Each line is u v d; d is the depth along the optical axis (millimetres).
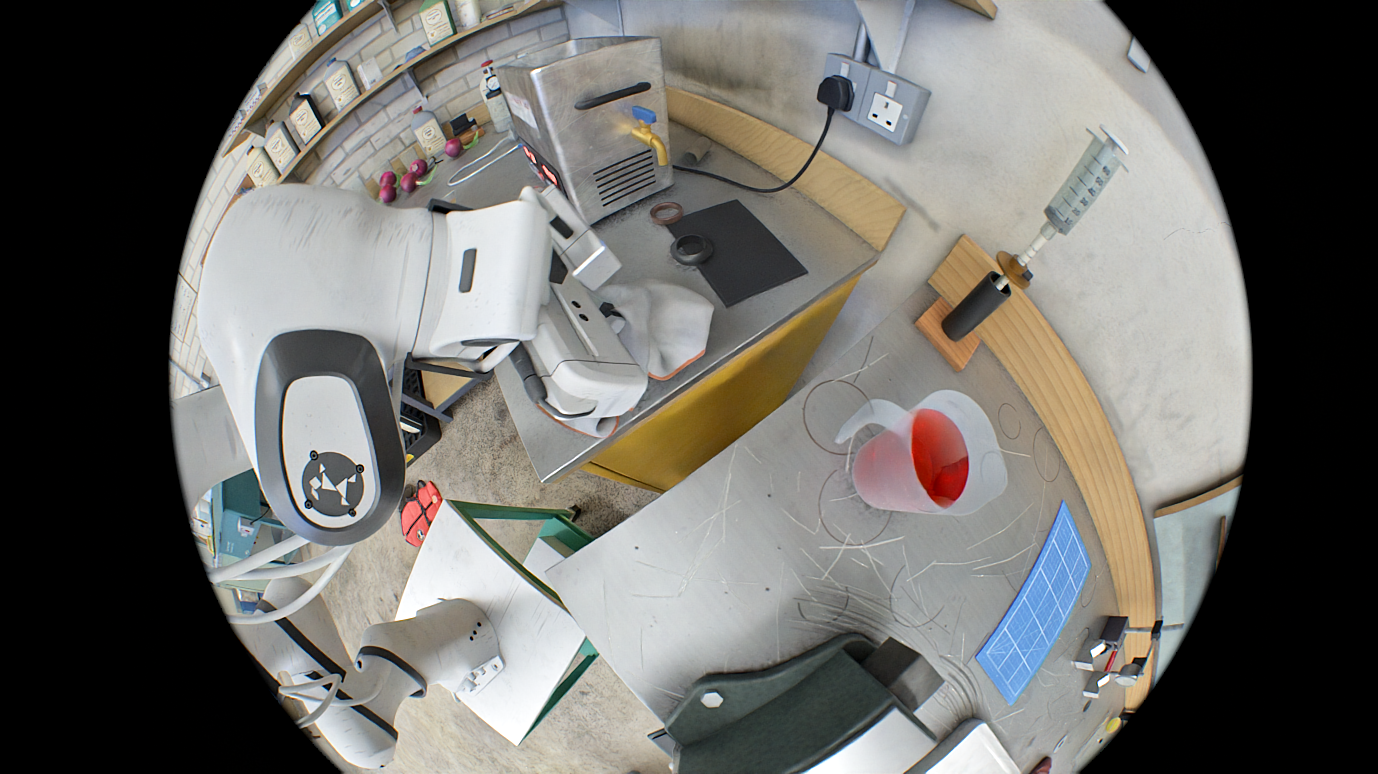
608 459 400
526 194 126
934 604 226
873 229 429
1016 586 216
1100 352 199
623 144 368
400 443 106
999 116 179
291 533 594
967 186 278
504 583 393
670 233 453
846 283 457
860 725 105
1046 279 243
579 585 244
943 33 151
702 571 254
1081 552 208
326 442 60
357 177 551
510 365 361
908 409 317
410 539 946
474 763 419
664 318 322
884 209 388
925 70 210
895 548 256
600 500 1103
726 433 838
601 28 577
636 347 293
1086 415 226
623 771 577
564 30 681
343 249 62
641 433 403
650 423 395
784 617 234
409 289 98
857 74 261
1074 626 155
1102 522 206
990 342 346
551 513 852
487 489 1095
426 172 673
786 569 254
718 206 477
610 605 238
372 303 84
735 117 495
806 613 235
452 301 115
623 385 195
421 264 100
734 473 292
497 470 1132
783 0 252
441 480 1093
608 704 748
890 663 160
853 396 324
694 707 182
